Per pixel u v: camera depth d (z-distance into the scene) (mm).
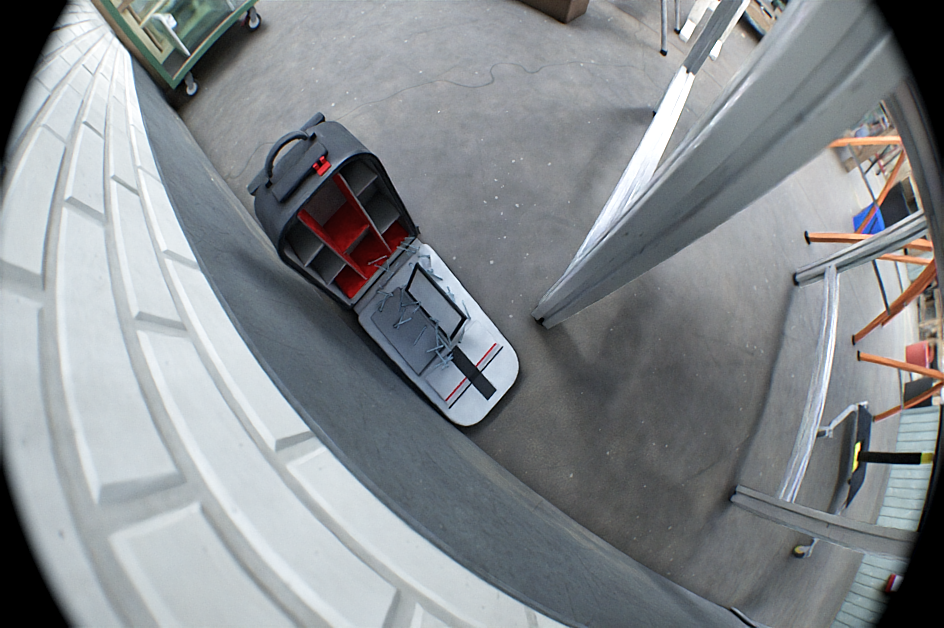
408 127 748
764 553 525
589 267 324
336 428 236
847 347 638
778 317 663
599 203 711
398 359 628
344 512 155
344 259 519
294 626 64
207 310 189
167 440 81
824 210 754
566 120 754
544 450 618
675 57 842
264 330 266
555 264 684
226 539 75
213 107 810
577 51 814
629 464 608
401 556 156
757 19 823
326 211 492
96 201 89
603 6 886
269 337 265
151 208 186
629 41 841
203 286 208
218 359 162
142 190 185
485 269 681
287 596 76
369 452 247
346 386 342
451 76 782
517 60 797
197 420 106
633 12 892
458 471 384
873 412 560
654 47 845
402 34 827
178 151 429
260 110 784
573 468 610
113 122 155
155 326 118
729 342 652
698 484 592
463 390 618
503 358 628
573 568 309
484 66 790
